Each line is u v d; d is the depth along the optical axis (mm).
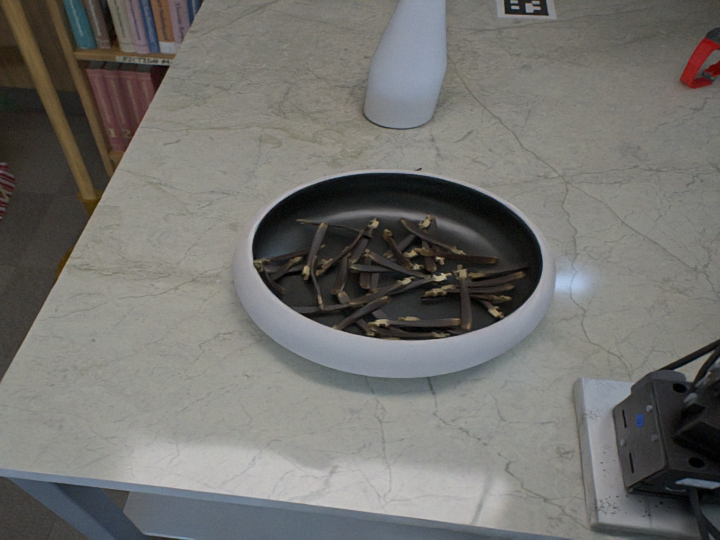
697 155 797
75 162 1260
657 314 647
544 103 864
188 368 607
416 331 623
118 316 645
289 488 534
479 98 871
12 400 586
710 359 488
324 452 554
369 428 568
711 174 775
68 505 700
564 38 960
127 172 780
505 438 563
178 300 658
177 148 808
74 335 631
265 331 594
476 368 607
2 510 1251
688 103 861
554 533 513
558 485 537
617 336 630
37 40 1795
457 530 539
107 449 556
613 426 552
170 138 820
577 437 564
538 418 575
